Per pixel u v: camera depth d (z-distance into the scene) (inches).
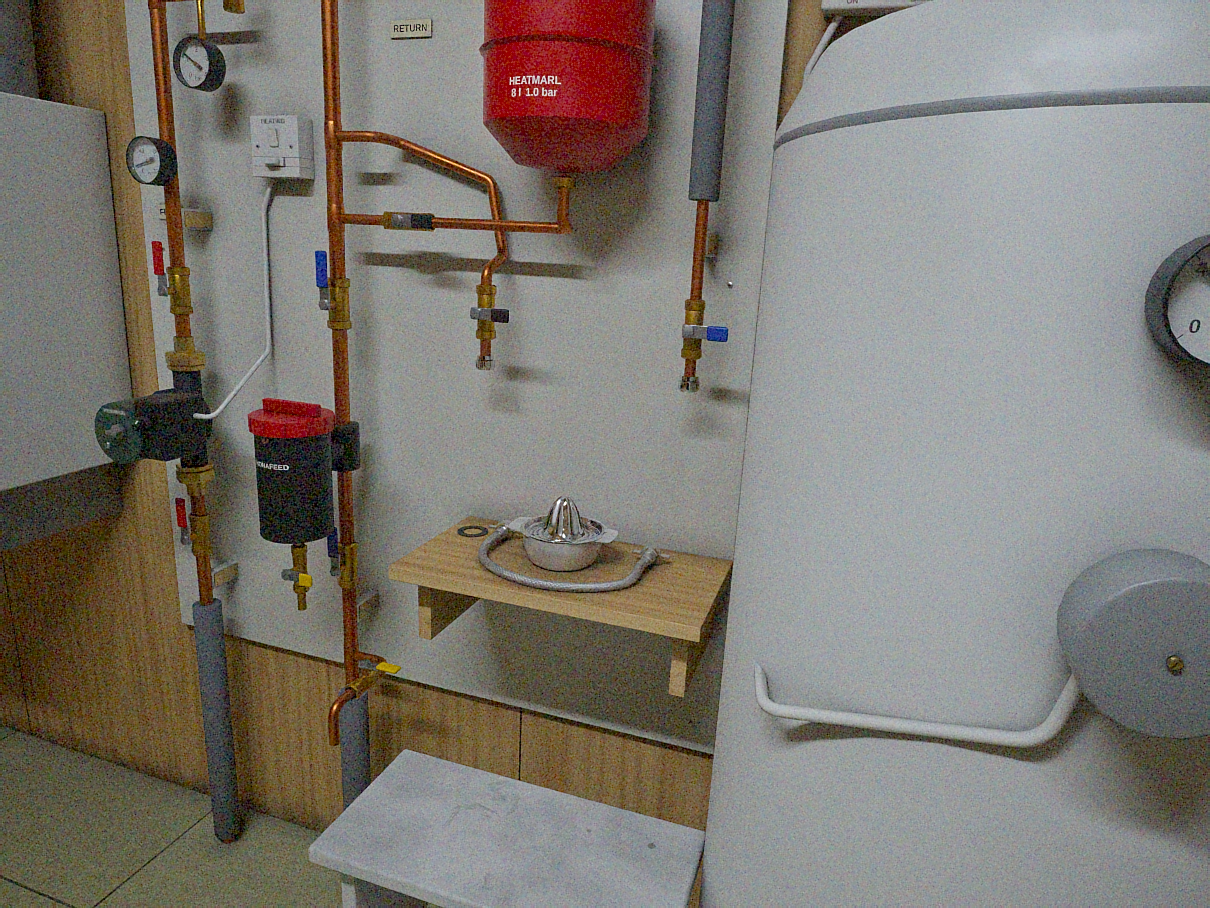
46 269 48.74
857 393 20.80
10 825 58.74
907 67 18.95
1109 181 16.13
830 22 36.57
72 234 50.04
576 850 33.46
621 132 34.92
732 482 42.49
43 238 48.30
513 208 42.91
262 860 57.00
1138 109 15.64
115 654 63.12
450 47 41.97
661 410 42.84
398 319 46.80
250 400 51.79
